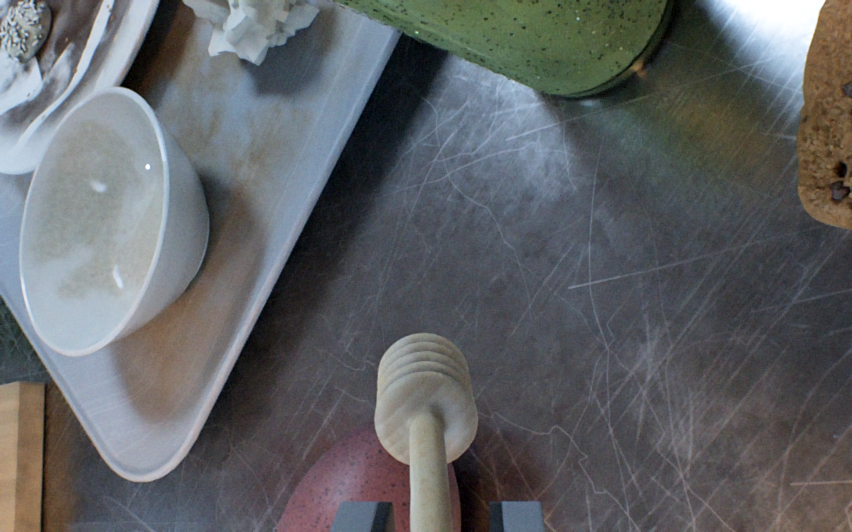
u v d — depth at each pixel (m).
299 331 0.355
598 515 0.260
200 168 0.410
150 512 0.402
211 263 0.394
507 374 0.288
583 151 0.281
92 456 0.440
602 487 0.260
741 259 0.243
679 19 0.265
